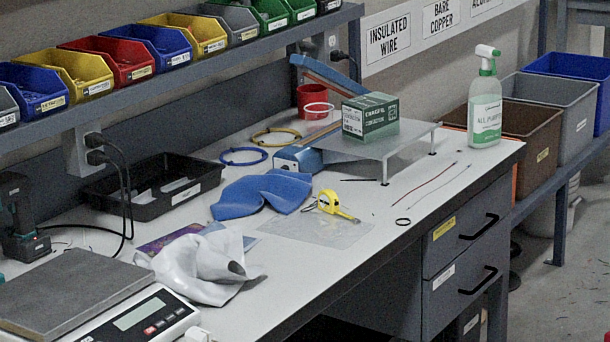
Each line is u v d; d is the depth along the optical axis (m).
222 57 2.370
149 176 2.543
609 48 5.266
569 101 4.132
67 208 2.379
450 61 4.025
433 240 2.346
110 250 2.171
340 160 2.509
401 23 3.489
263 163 2.623
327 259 2.091
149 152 2.578
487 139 2.656
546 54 4.475
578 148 3.992
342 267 2.054
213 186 2.469
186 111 2.668
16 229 2.133
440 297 2.435
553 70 4.540
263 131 2.841
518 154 2.655
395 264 2.404
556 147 3.780
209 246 1.962
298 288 1.977
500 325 2.850
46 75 2.035
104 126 2.517
